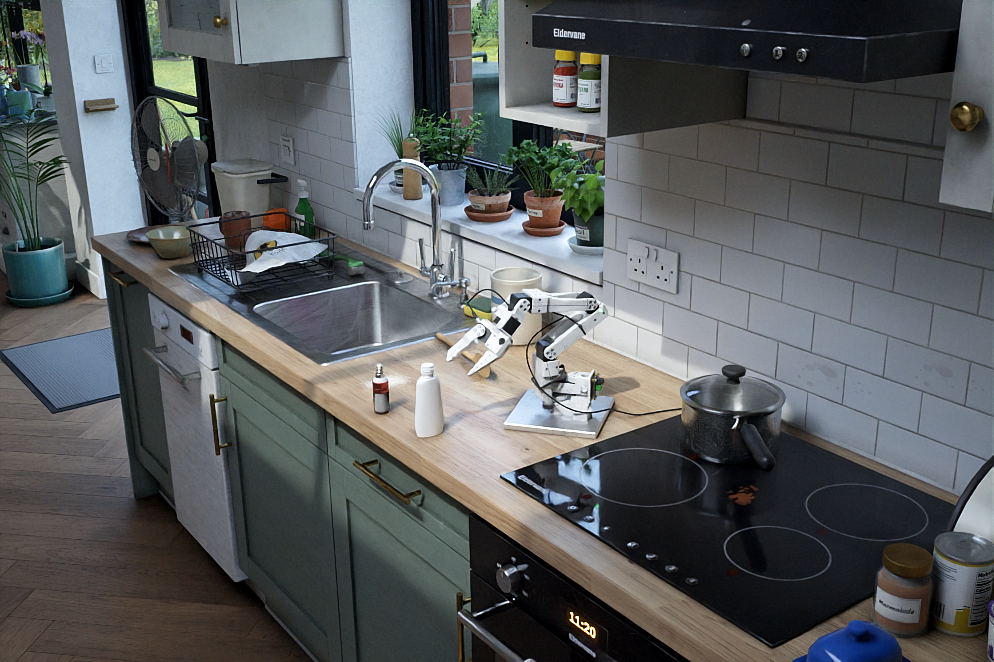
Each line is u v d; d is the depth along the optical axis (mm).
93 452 4073
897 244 1772
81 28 5422
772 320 2023
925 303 1752
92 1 5419
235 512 2950
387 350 2434
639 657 1526
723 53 1357
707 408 1854
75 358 4980
